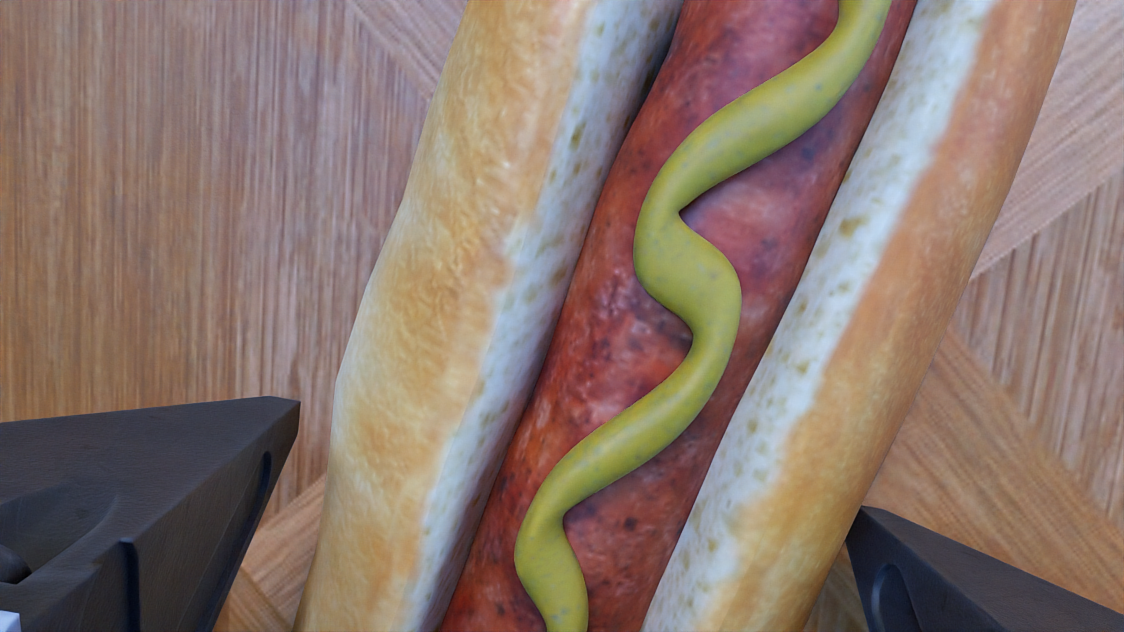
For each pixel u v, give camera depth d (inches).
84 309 5.84
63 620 2.18
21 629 1.98
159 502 2.85
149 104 5.55
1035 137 4.77
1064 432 4.96
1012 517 5.08
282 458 4.34
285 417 4.23
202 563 3.30
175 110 5.53
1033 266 4.86
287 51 5.36
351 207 5.44
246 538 3.92
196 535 3.15
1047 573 5.09
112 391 5.89
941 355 5.01
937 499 5.13
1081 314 4.86
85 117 5.64
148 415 3.75
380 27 5.25
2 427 3.25
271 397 4.47
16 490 2.72
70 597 2.19
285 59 5.37
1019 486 5.05
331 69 5.34
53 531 2.69
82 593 2.26
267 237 5.56
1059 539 5.05
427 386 3.64
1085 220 4.79
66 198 5.74
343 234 5.47
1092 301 4.84
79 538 2.67
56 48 5.60
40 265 5.84
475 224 3.47
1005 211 4.85
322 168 5.43
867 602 4.37
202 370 5.76
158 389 5.83
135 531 2.60
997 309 4.93
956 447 5.07
